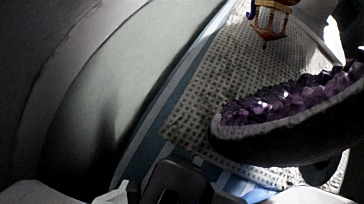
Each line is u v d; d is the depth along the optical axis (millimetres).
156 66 226
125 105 193
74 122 108
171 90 152
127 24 119
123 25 114
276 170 116
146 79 217
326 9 154
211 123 110
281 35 139
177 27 217
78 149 124
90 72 106
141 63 181
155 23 159
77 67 84
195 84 152
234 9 201
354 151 395
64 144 100
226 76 155
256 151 50
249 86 150
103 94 138
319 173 104
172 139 132
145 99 249
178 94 150
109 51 117
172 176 76
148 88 239
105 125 165
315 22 188
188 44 308
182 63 163
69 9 55
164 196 71
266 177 115
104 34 94
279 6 110
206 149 128
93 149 155
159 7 146
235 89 149
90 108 126
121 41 125
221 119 88
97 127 149
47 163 77
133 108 221
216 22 189
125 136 238
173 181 74
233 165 122
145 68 197
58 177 94
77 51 77
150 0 125
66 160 106
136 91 205
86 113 122
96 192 199
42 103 61
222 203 75
